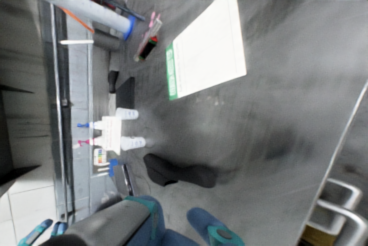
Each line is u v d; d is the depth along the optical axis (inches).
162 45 8.80
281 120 3.75
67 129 22.89
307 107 3.32
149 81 10.52
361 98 2.69
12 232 22.10
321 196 19.17
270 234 4.04
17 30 17.04
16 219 21.96
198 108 6.31
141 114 12.02
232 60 4.82
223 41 5.09
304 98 3.36
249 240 4.55
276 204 3.89
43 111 20.47
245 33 4.48
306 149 3.35
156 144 9.84
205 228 2.23
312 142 3.26
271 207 4.00
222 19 5.10
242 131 4.65
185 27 6.91
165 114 8.72
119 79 17.94
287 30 3.59
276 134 3.85
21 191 21.54
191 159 6.80
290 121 3.59
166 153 8.74
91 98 23.78
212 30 5.49
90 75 22.83
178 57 7.36
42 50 18.79
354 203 6.17
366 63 2.62
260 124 4.18
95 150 25.40
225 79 5.06
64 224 9.09
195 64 6.32
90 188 28.07
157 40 9.32
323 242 17.16
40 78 19.36
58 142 22.62
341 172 17.65
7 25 16.49
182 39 7.04
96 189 28.74
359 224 4.13
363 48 2.65
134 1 12.71
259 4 4.12
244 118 4.58
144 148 11.66
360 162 16.43
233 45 4.77
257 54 4.20
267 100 4.01
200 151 6.28
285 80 3.65
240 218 4.79
